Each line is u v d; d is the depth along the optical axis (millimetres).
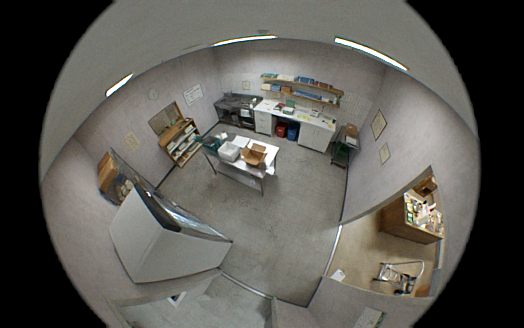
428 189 1708
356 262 1591
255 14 238
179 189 2822
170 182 2957
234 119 3947
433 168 387
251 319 1164
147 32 113
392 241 1592
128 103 1452
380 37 151
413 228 1089
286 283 1595
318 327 594
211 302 1357
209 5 113
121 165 1720
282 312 953
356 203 1793
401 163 900
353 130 2416
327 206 2388
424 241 998
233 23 344
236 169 2813
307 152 3286
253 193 2692
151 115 2076
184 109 2855
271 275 1710
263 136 3745
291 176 2883
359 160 2252
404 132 886
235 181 2891
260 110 3055
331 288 1104
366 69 1491
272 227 2246
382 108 1507
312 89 2538
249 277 1702
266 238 2128
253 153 2169
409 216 1155
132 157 1951
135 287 314
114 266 303
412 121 718
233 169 2818
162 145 2405
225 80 3391
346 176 2758
